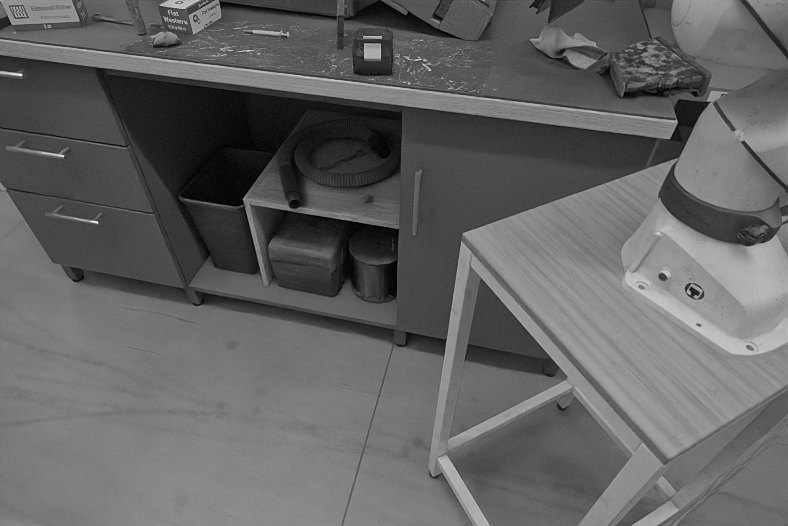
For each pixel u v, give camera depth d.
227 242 1.552
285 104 1.739
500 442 1.376
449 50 1.055
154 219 1.401
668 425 0.528
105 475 1.298
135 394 1.463
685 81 0.890
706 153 0.548
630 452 1.224
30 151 1.265
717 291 0.588
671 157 1.372
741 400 0.550
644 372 0.574
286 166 1.413
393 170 1.445
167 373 1.514
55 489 1.272
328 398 1.463
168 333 1.619
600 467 1.331
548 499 1.272
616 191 0.815
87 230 1.506
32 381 1.489
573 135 0.956
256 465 1.322
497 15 1.207
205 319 1.661
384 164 1.432
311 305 1.566
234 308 1.696
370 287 1.539
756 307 0.568
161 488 1.277
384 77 0.961
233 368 1.530
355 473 1.311
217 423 1.403
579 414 1.438
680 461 1.346
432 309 1.394
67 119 1.220
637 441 0.539
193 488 1.278
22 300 1.707
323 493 1.274
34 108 1.220
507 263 0.695
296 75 0.977
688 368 0.578
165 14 1.078
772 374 0.574
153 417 1.413
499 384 1.504
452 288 1.318
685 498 1.103
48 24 1.101
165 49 1.038
